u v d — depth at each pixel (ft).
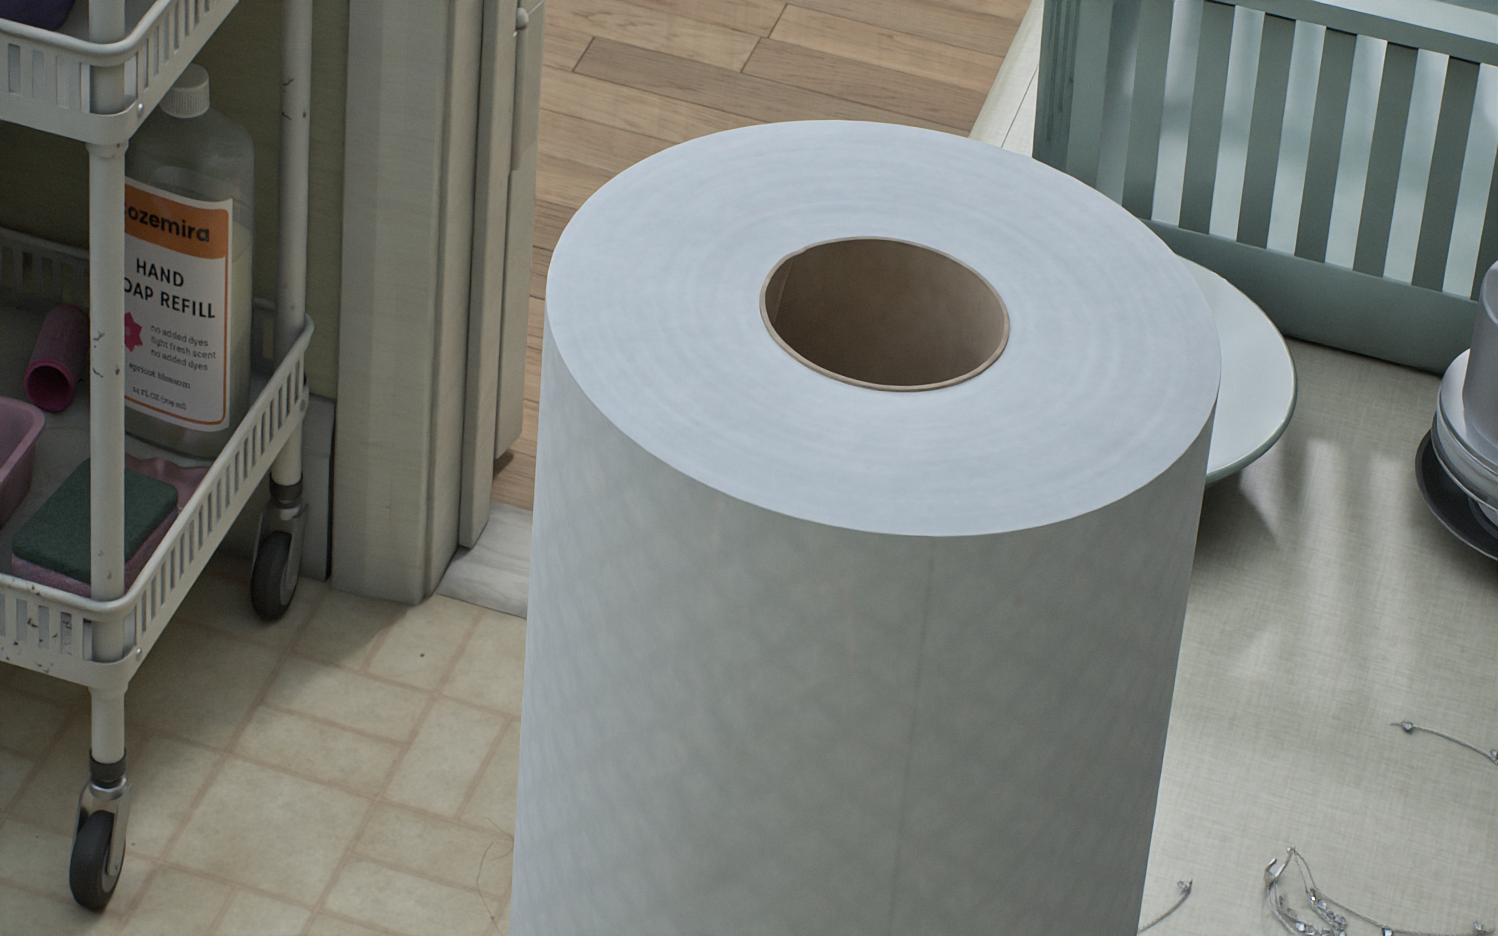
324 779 8.258
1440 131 3.764
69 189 8.555
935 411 2.351
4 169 8.582
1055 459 2.325
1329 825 3.363
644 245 2.459
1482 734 3.476
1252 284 3.895
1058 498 2.296
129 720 8.346
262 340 8.476
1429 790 3.411
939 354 2.508
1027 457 2.324
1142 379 2.396
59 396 8.366
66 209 8.580
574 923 2.489
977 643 2.300
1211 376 2.405
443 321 8.427
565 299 2.406
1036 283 2.466
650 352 2.371
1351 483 3.747
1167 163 4.137
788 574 2.278
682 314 2.405
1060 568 2.297
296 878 8.020
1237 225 4.056
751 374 2.363
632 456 2.308
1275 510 3.703
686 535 2.299
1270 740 3.443
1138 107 3.841
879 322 2.513
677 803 2.382
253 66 8.283
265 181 8.399
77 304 8.576
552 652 2.443
